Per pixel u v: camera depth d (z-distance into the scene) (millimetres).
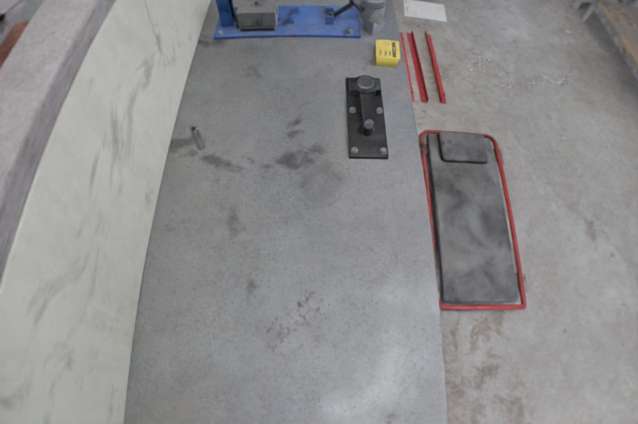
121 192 639
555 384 1374
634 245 1643
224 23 1025
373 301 705
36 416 383
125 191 654
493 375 1403
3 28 2433
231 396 628
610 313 1497
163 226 771
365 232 767
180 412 613
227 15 999
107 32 550
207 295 709
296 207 791
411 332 679
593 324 1479
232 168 832
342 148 856
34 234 408
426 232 767
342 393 633
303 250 750
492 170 1705
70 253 485
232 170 830
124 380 623
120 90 615
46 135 426
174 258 740
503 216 1601
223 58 988
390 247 753
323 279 724
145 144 733
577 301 1528
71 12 494
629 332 1454
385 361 657
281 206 792
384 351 665
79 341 495
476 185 1669
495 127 1948
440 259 1523
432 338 674
